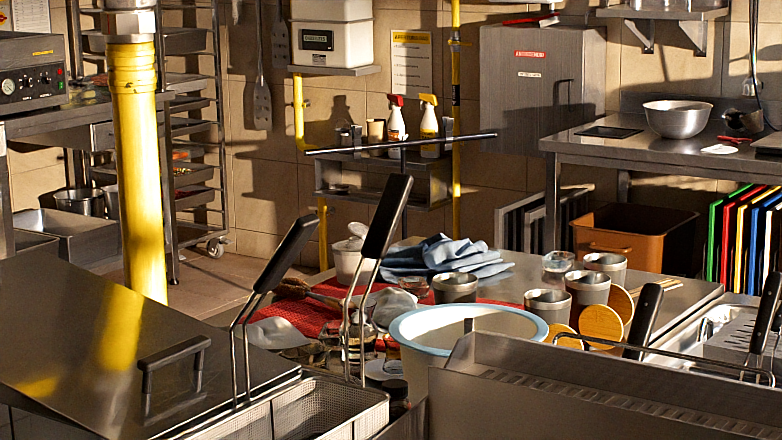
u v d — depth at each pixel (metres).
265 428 1.632
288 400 1.666
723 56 4.729
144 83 2.105
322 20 5.492
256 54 6.017
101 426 1.512
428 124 5.406
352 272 2.687
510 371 1.742
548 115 4.966
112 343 1.720
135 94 2.107
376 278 2.761
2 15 5.642
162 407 1.573
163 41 5.764
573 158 4.411
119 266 5.555
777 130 4.466
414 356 1.943
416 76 5.523
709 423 1.557
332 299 2.536
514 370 1.743
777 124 4.642
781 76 4.621
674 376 1.606
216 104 6.094
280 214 6.142
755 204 4.273
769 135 4.269
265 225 6.212
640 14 4.591
